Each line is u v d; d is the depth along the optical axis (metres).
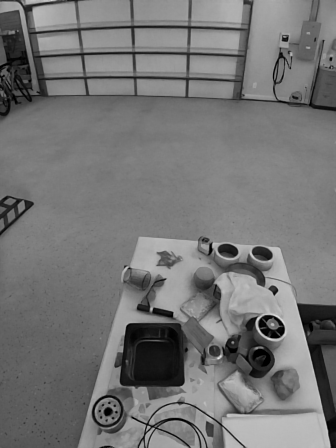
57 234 2.271
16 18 5.424
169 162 3.405
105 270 1.955
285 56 5.451
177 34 5.402
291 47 5.321
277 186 2.946
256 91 5.995
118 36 5.530
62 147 3.789
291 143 3.992
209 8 5.024
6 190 2.849
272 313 0.828
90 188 2.880
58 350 1.467
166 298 0.896
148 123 4.643
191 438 0.574
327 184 3.006
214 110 5.349
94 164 3.346
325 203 2.688
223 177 3.098
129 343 0.713
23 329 1.561
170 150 3.708
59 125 4.589
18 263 1.996
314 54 5.253
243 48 5.416
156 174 3.145
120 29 5.437
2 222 2.290
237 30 5.212
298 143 4.003
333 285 1.845
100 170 3.216
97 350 1.477
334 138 4.260
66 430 1.144
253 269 0.980
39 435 1.115
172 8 5.095
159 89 6.168
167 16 5.200
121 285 1.848
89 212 2.529
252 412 0.619
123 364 0.658
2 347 1.459
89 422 0.599
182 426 0.595
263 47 5.402
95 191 2.831
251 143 3.949
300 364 0.713
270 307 0.833
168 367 0.711
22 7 5.142
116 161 3.417
